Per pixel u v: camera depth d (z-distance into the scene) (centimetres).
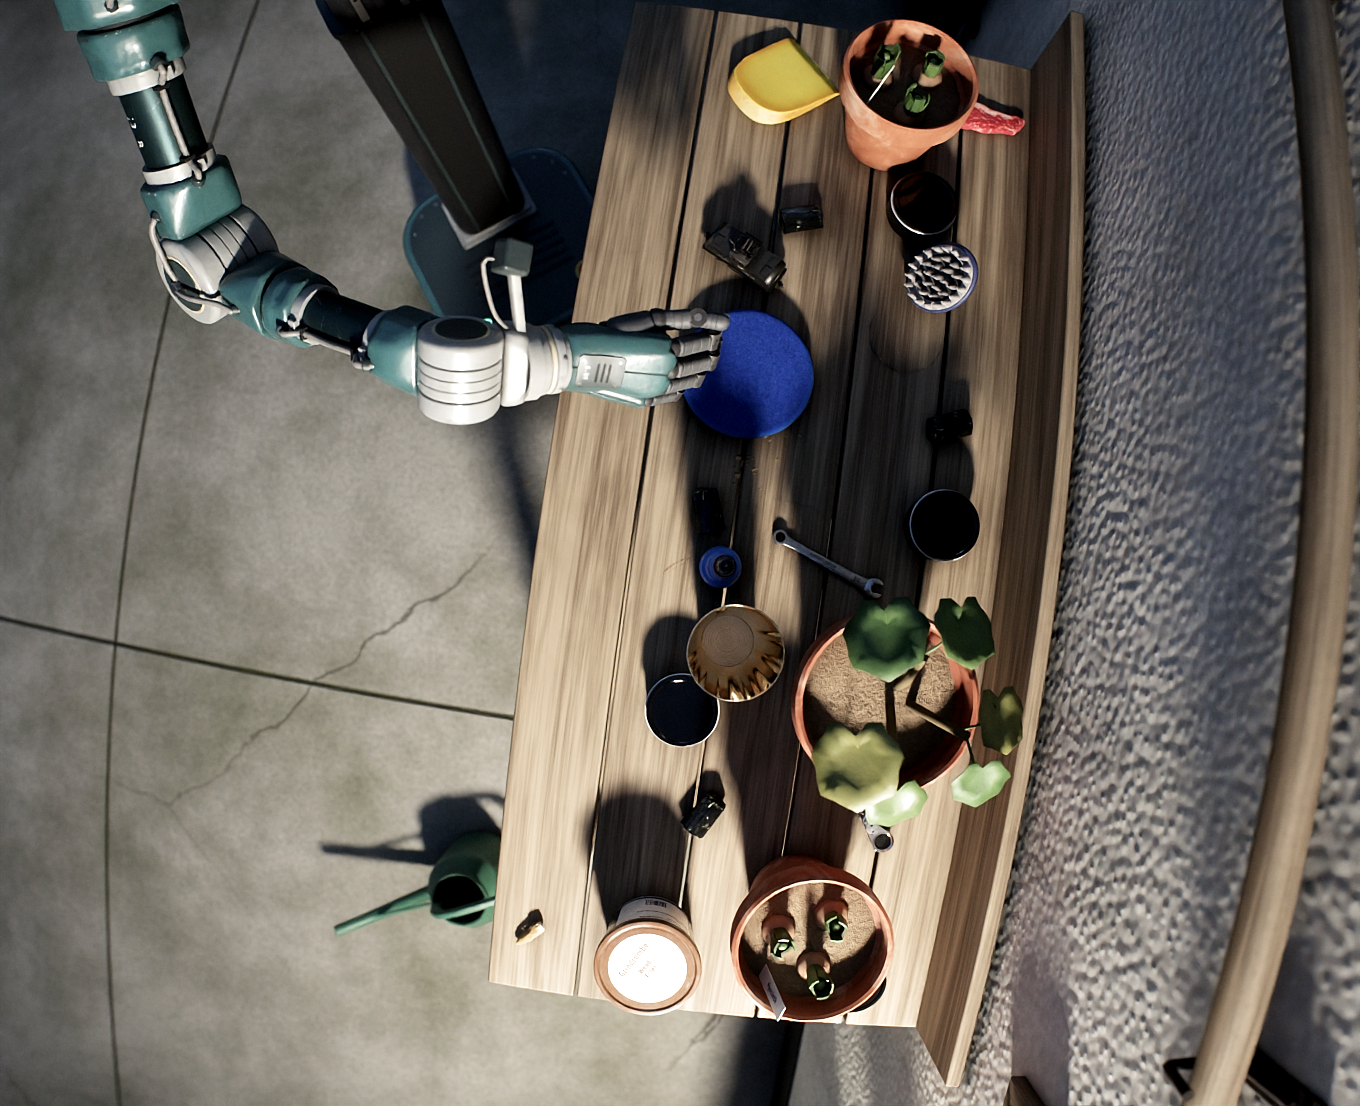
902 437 90.2
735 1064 173.2
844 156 90.5
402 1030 171.4
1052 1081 60.6
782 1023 173.6
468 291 149.9
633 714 89.1
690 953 79.9
